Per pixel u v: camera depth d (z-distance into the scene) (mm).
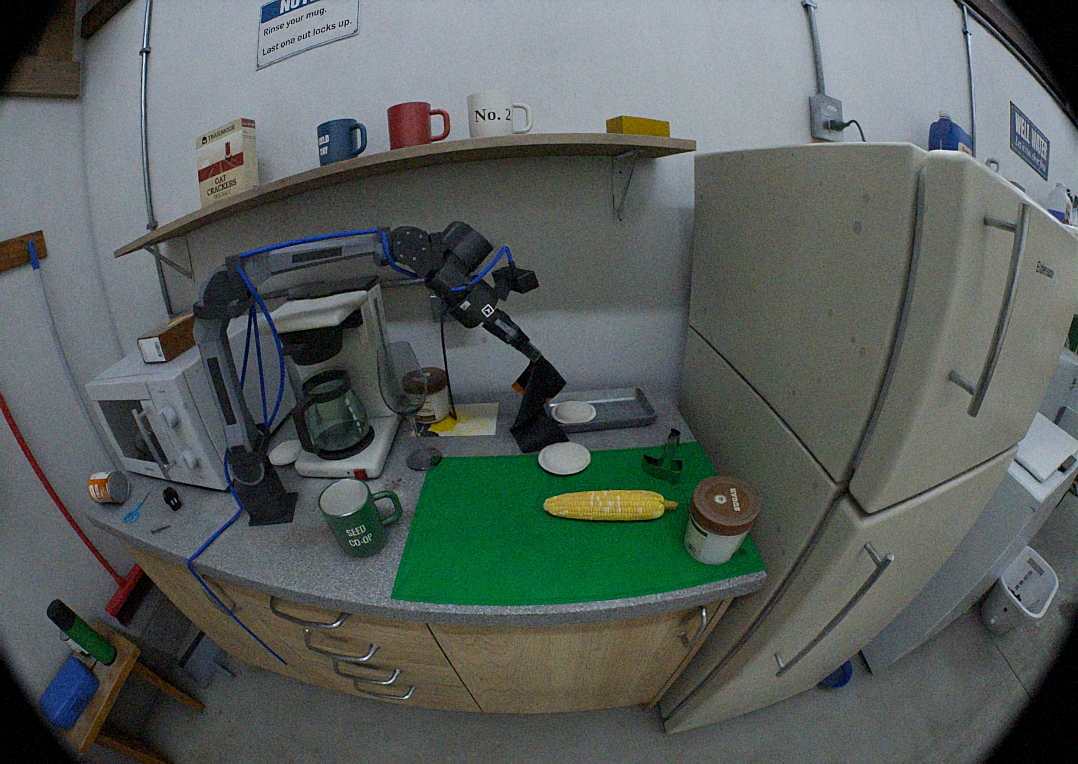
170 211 711
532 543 524
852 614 410
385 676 665
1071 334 772
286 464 692
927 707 447
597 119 691
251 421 517
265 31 525
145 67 471
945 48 412
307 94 630
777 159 390
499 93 543
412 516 579
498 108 556
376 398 756
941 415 220
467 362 937
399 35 586
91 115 491
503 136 526
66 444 598
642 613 429
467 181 752
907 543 321
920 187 185
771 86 618
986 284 161
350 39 577
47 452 511
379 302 724
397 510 537
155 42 448
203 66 535
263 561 462
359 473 637
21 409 424
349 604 427
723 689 511
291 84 612
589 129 702
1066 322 165
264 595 519
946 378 202
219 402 446
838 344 336
